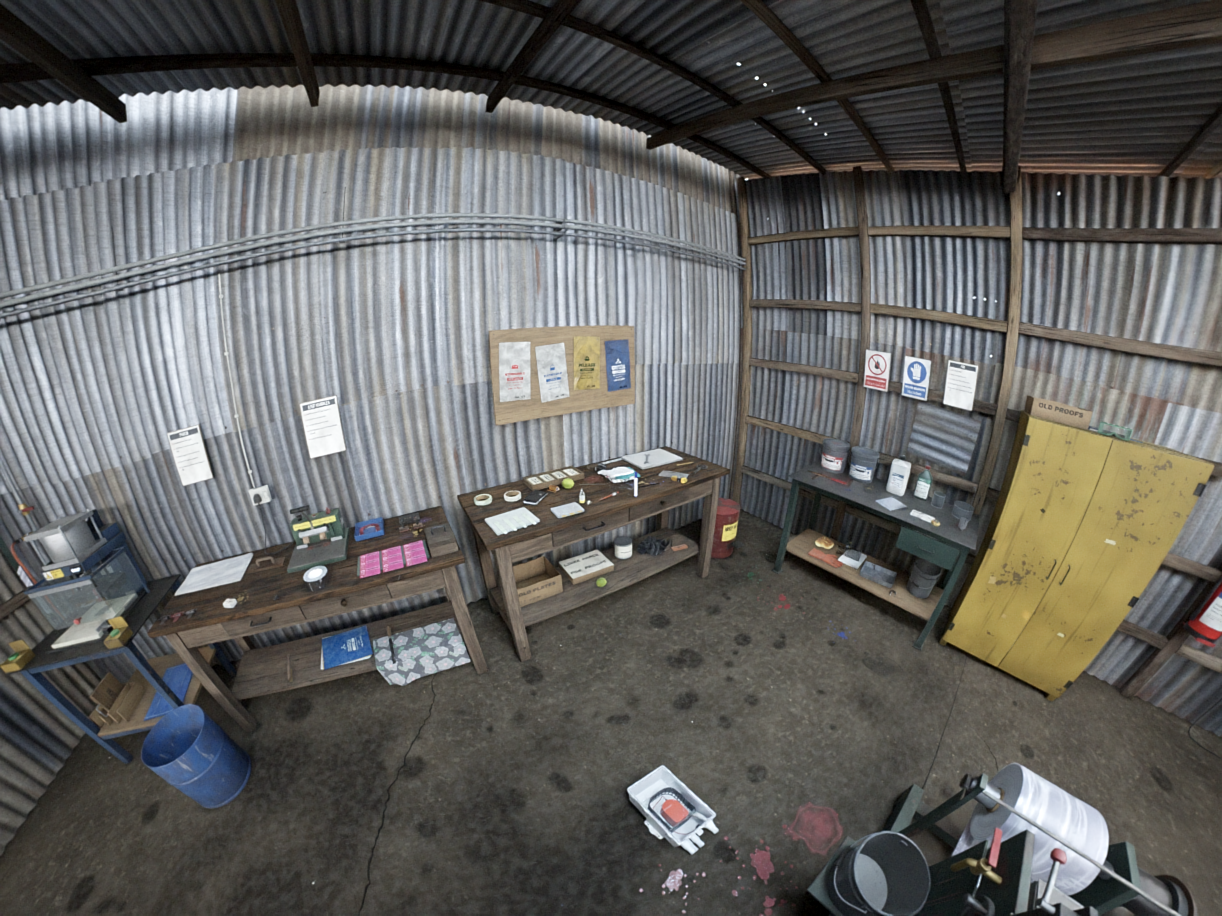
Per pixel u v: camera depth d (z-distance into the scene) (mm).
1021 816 296
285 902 425
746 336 3057
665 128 1745
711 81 1167
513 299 1970
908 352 1885
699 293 2702
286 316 1273
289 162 975
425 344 1782
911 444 2001
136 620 703
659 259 2409
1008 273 1112
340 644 1558
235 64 484
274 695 1278
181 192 699
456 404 1985
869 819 770
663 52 978
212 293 989
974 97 600
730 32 780
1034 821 284
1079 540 792
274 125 862
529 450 2314
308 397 1474
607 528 1944
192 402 1066
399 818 884
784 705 1468
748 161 2183
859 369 2220
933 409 1799
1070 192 643
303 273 1261
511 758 1279
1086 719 639
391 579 1336
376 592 1348
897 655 1567
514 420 2128
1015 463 1132
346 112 1040
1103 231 569
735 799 1032
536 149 1725
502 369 1995
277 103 812
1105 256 612
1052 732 694
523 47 894
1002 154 811
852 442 2405
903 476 1883
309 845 645
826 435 2650
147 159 543
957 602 1575
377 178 1283
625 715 1540
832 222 2038
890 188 1544
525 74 1185
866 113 1050
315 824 734
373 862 674
